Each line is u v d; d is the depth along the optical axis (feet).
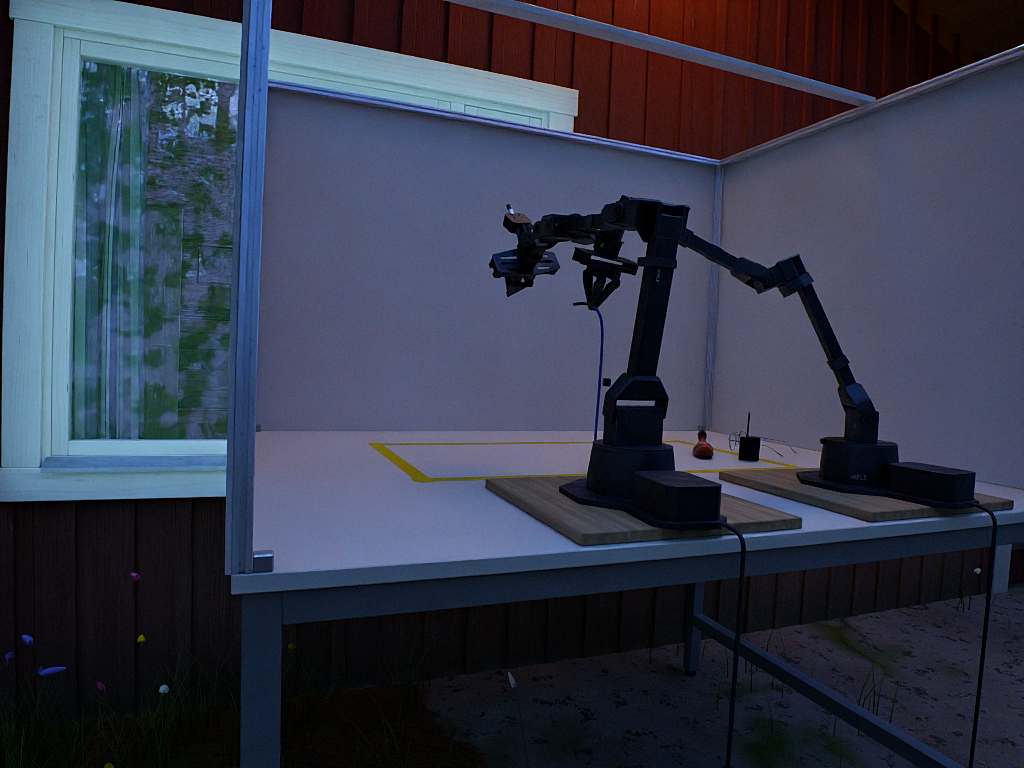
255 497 3.182
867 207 5.481
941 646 8.275
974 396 4.603
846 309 5.665
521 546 2.567
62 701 5.739
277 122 5.587
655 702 6.713
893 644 8.311
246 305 2.080
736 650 2.616
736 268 3.961
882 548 3.211
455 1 4.160
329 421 5.880
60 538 5.680
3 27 5.351
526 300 6.512
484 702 6.586
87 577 5.806
